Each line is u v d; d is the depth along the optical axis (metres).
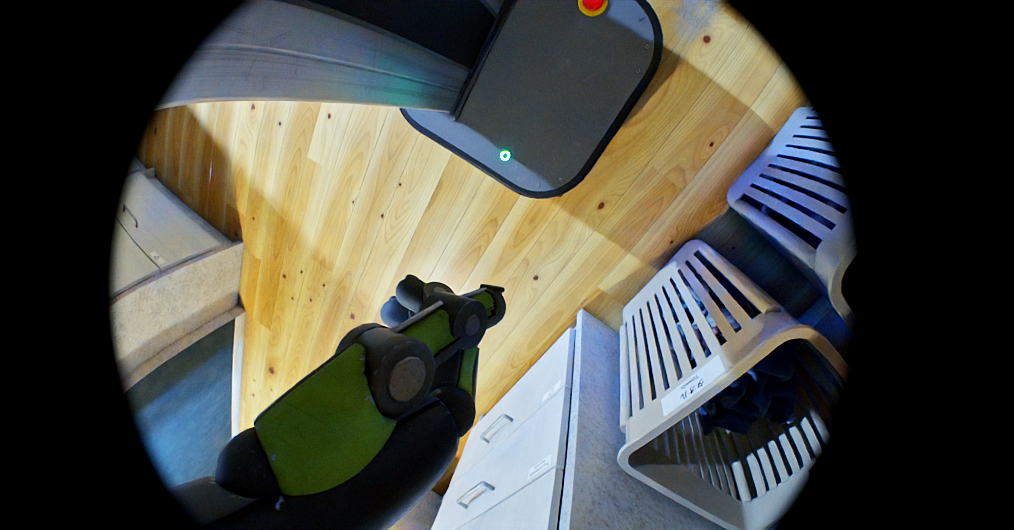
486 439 0.922
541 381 0.844
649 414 0.527
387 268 1.106
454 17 0.394
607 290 0.923
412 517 1.509
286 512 0.064
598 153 0.566
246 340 1.553
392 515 0.083
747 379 0.578
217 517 0.056
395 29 0.315
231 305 1.406
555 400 0.692
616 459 0.568
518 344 1.091
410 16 0.321
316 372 0.084
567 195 0.843
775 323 0.395
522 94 0.556
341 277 1.182
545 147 0.585
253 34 0.187
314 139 0.972
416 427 0.092
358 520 0.073
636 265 0.870
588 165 0.578
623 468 0.529
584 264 0.910
